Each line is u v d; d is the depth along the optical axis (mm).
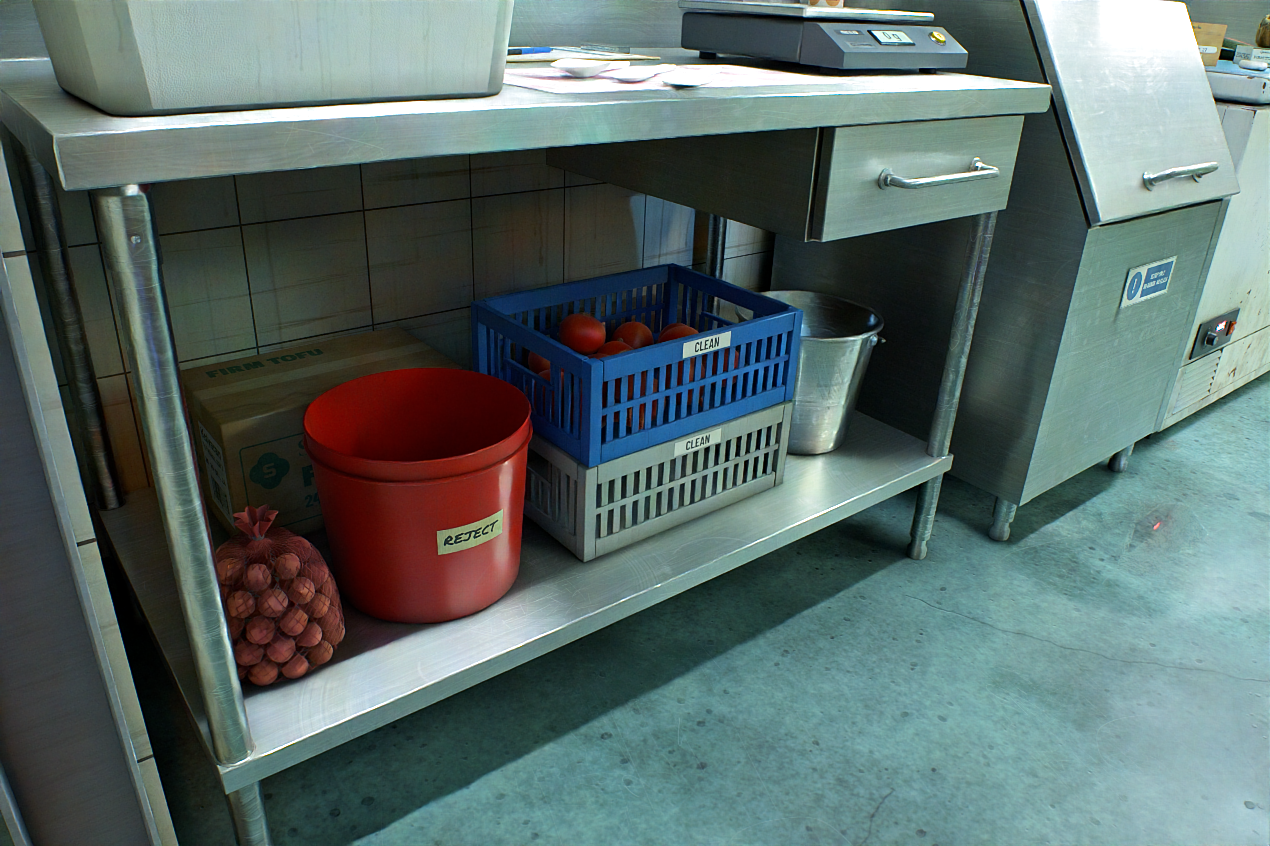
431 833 1123
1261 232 2134
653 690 1374
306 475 1284
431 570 1106
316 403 1166
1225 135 1910
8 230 519
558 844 1118
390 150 767
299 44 737
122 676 663
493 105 819
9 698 608
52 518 585
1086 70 1501
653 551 1317
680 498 1445
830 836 1143
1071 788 1225
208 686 880
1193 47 1768
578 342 1419
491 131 818
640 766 1237
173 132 659
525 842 1118
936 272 1715
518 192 1676
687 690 1377
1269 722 1349
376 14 765
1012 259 1587
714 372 1435
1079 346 1609
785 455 1481
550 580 1243
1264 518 1910
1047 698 1387
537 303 1422
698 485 1378
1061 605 1605
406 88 813
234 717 906
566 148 1547
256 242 1417
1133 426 1925
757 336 1335
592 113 877
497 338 1327
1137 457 2150
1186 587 1668
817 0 1358
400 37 788
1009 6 1479
